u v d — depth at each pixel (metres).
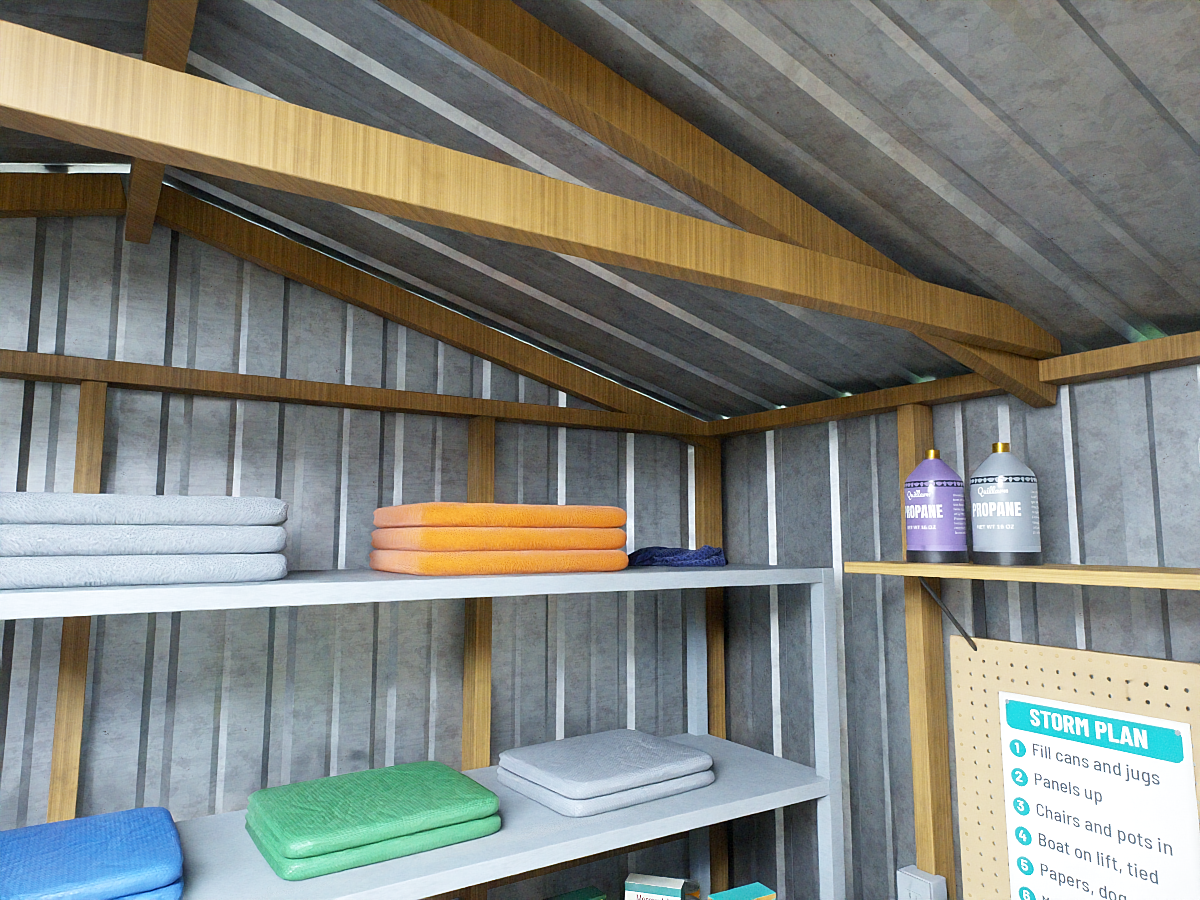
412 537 1.298
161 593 0.994
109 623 1.397
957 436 1.566
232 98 0.657
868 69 0.868
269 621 1.537
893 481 1.684
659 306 1.552
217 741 1.473
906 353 1.511
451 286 1.676
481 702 1.686
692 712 1.958
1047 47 0.802
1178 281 1.118
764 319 1.503
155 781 1.424
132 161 1.216
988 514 1.257
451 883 1.160
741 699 2.032
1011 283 1.207
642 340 1.761
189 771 1.443
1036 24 0.784
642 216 0.880
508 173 0.792
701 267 0.921
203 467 1.498
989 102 0.878
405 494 1.704
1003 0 0.763
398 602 1.675
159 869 1.036
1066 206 1.013
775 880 1.901
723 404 2.015
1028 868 1.316
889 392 1.627
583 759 1.518
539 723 1.827
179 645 1.451
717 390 1.927
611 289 1.522
